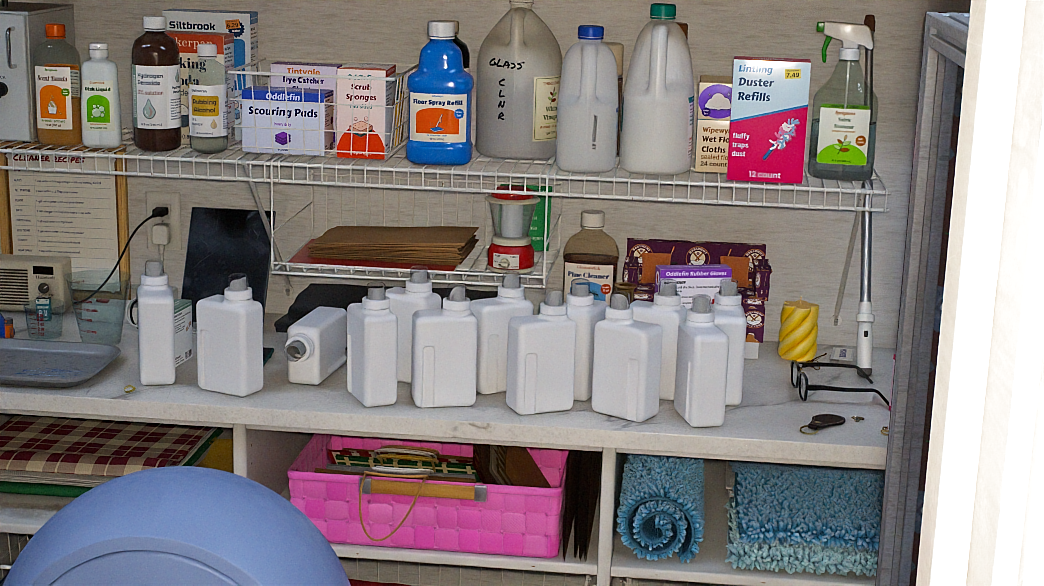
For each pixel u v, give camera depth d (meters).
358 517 2.686
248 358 2.650
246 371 2.651
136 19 3.086
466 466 2.741
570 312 2.666
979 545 0.487
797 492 2.777
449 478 2.658
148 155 3.148
